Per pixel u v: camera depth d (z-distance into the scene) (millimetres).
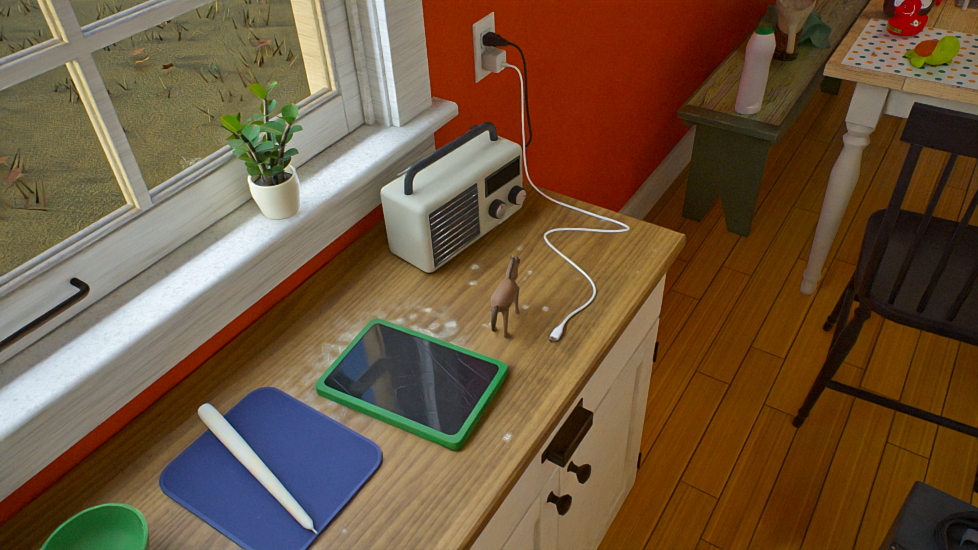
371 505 889
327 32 1133
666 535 1717
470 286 1177
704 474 1834
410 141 1235
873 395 1786
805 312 2244
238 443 935
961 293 1509
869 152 2884
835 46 2565
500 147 1231
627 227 1273
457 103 1411
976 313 1588
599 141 2079
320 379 1021
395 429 972
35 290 879
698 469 1845
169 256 1017
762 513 1752
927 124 1287
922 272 1690
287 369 1058
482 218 1233
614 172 2265
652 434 1928
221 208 1071
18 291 864
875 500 1768
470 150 1228
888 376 2048
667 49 2295
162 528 878
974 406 1964
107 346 892
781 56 2482
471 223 1212
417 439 959
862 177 2760
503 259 1225
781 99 2305
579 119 1913
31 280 876
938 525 1376
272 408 1001
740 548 1688
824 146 2928
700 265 2422
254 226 1062
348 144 1223
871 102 1860
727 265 2418
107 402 942
